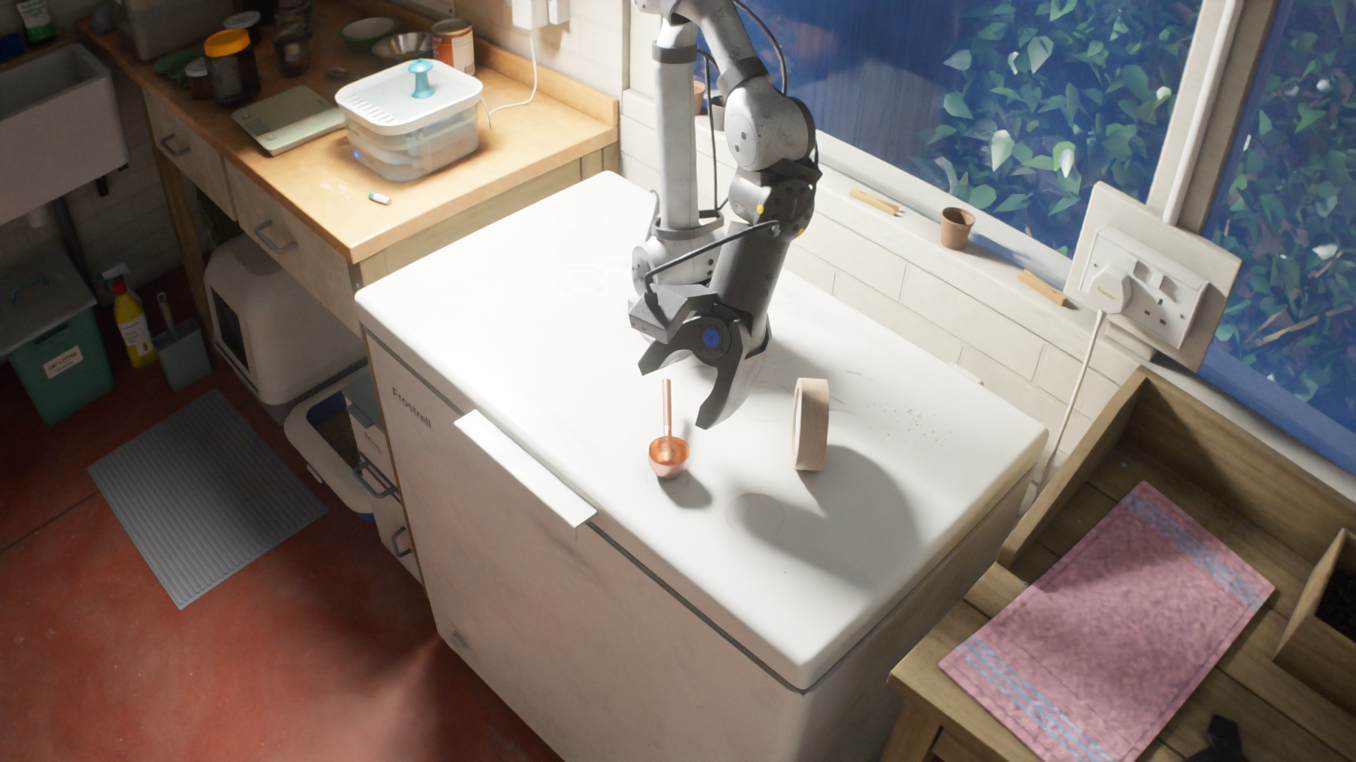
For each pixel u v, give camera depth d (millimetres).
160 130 1972
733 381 1034
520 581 1415
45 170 1949
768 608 1000
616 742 1469
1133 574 1011
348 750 1757
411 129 1438
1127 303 1068
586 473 1126
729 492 1111
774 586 1020
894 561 1045
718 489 1114
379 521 2032
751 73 947
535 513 1252
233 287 2151
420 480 1525
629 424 1183
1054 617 973
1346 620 930
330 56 1889
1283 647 905
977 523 1167
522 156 1570
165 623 1931
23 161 1895
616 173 1714
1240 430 1041
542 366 1253
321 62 1868
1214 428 1059
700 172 1569
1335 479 1006
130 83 2408
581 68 1650
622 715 1390
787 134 943
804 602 1006
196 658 1876
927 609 1181
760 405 1212
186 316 2676
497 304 1341
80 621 1913
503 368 1249
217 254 2229
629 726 1393
